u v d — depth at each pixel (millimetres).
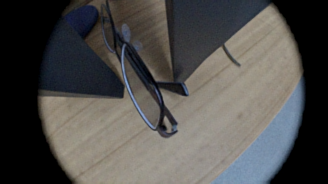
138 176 59
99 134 72
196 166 58
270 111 65
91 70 56
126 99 81
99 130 73
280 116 840
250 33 94
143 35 109
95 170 62
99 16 141
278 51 83
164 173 58
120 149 66
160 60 92
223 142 61
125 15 131
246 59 83
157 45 100
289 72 74
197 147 62
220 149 60
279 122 822
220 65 83
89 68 55
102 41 114
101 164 63
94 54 60
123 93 80
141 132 69
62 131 76
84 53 54
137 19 123
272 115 64
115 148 67
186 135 66
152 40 104
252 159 746
